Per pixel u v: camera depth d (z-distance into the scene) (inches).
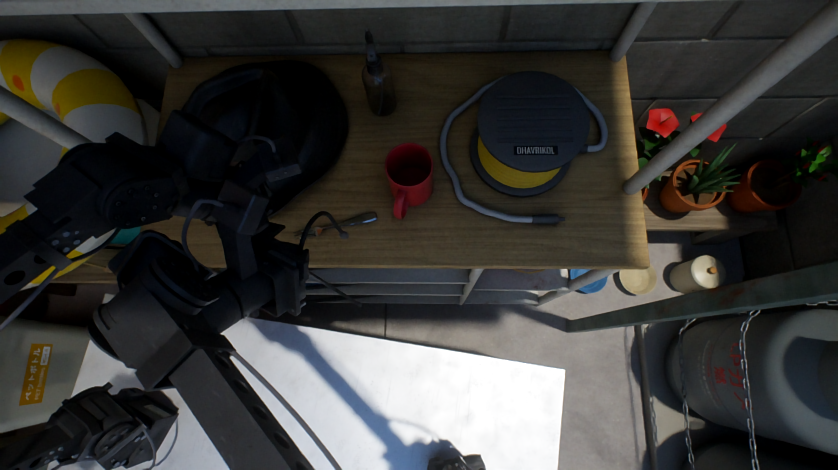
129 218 16.61
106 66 32.63
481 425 30.01
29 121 21.69
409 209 30.83
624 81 32.58
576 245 29.72
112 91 30.35
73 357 50.53
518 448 29.57
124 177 15.85
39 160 33.88
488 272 43.82
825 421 34.29
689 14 29.94
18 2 14.03
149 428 28.36
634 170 30.85
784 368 36.14
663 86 38.02
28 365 44.61
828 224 46.76
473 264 29.69
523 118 27.04
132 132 30.26
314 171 31.64
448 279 39.44
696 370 46.92
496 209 30.57
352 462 29.78
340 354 31.55
